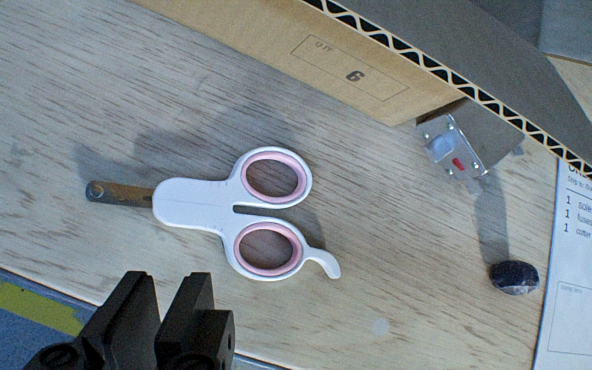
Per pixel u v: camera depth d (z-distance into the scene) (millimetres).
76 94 231
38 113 222
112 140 234
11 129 216
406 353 276
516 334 310
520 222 327
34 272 210
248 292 247
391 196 289
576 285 339
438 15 129
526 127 111
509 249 319
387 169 291
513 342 308
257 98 267
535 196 337
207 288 145
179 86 252
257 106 267
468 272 302
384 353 270
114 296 132
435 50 104
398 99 261
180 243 239
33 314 955
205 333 128
